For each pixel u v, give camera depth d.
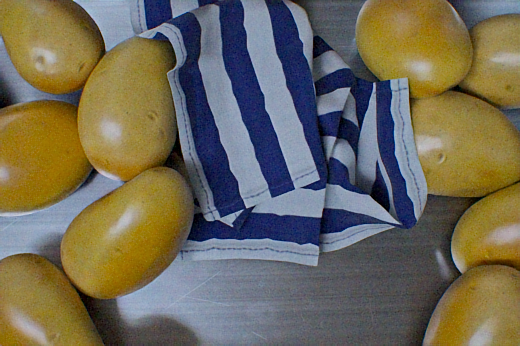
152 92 0.355
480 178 0.360
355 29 0.414
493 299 0.329
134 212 0.332
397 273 0.389
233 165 0.379
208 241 0.390
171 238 0.345
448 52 0.344
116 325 0.383
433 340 0.347
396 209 0.368
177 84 0.368
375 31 0.360
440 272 0.390
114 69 0.354
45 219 0.393
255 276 0.388
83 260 0.343
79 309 0.346
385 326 0.384
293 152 0.370
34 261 0.351
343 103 0.378
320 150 0.368
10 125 0.357
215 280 0.388
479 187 0.369
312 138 0.367
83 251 0.342
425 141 0.352
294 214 0.384
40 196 0.363
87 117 0.351
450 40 0.346
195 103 0.376
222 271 0.389
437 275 0.389
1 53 0.410
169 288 0.387
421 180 0.358
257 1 0.377
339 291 0.387
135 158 0.353
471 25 0.415
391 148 0.358
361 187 0.396
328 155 0.374
